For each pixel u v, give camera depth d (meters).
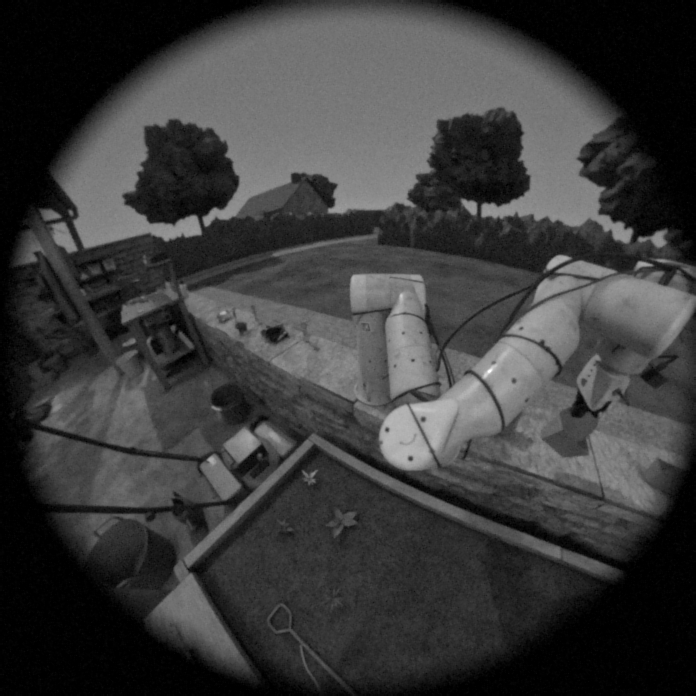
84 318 1.318
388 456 0.275
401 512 0.584
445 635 0.274
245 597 0.347
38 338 1.707
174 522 0.706
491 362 0.264
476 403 0.248
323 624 0.311
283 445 1.065
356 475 0.718
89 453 0.915
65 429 1.037
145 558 0.430
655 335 0.135
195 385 1.665
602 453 0.415
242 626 0.287
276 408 1.300
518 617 0.270
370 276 0.546
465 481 0.609
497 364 0.254
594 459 0.411
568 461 0.429
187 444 1.135
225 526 0.491
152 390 1.573
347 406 0.750
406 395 0.384
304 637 0.284
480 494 0.608
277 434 1.126
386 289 0.526
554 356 0.214
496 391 0.240
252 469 0.905
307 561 0.453
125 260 2.639
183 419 1.317
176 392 1.572
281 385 1.080
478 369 0.277
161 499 0.790
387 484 0.648
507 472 0.466
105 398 1.422
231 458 0.855
